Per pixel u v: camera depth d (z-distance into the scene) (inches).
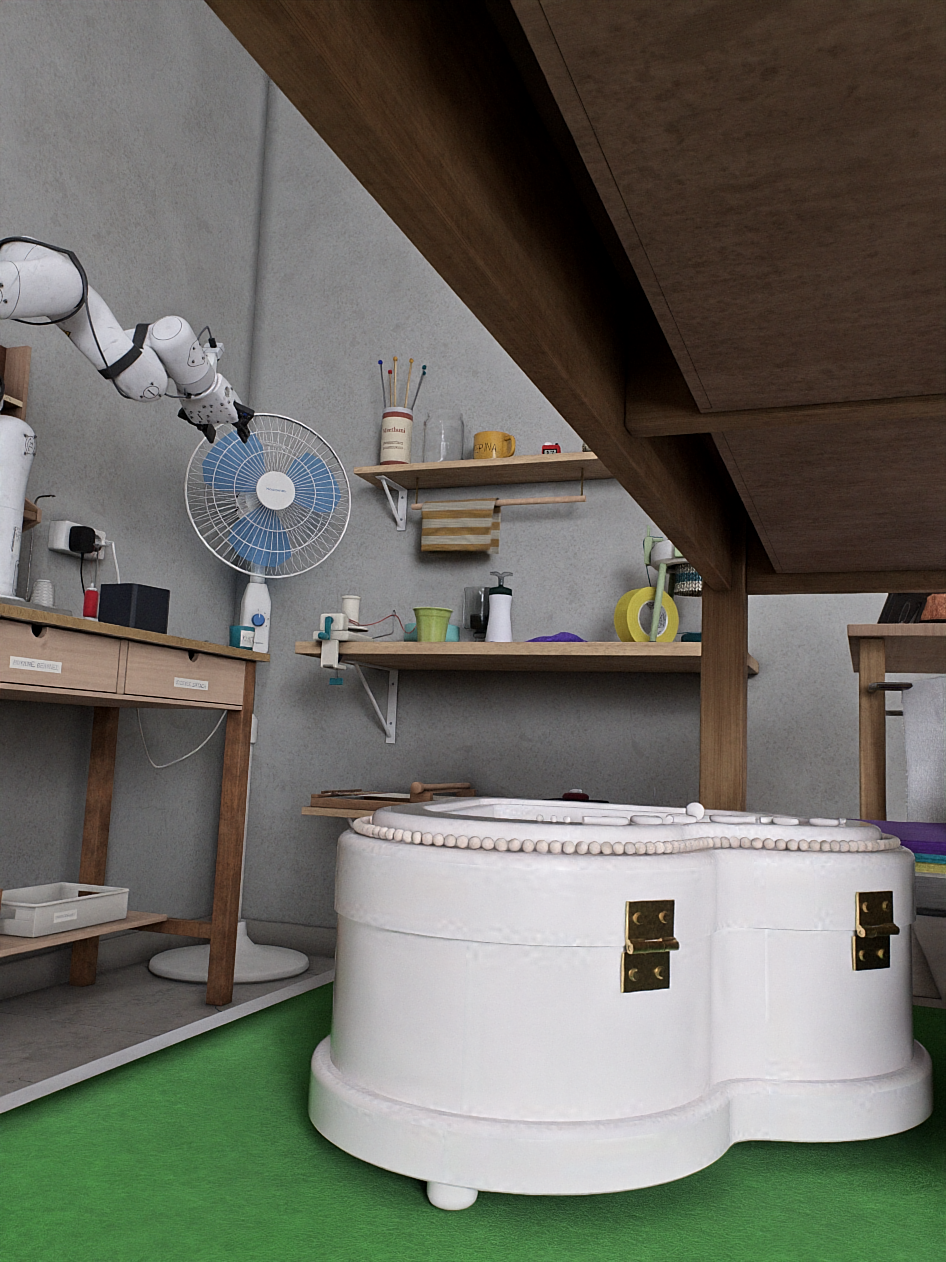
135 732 100.76
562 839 7.02
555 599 103.46
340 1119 7.02
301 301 118.54
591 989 6.73
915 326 18.90
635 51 11.90
